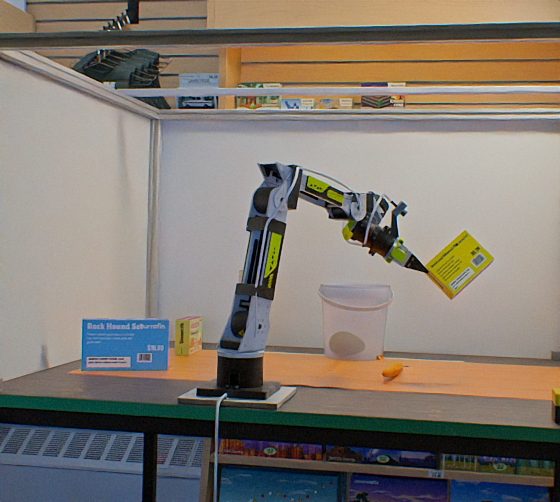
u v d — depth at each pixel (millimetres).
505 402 1851
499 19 2803
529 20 2787
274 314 2766
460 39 1634
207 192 2808
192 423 1736
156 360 2163
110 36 1763
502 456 1625
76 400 1770
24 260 2032
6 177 1943
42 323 2126
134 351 2151
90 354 2129
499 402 1849
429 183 2679
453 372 2267
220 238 2799
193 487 3406
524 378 2195
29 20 3695
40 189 2099
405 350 2690
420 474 2923
